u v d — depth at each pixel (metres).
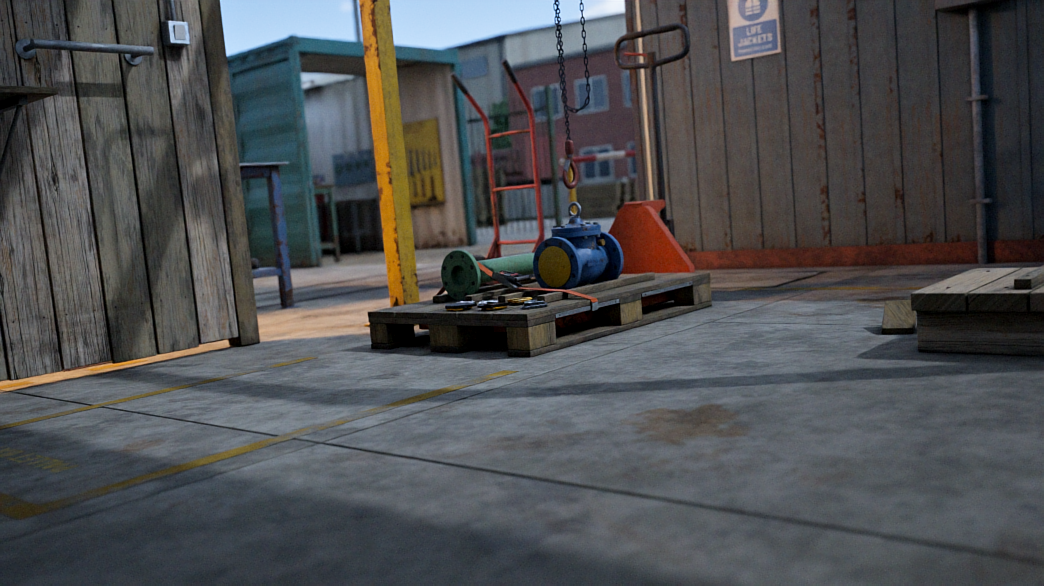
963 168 4.668
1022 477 1.497
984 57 4.540
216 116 3.900
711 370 2.582
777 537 1.339
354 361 3.309
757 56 5.282
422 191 12.192
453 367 3.002
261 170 5.455
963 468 1.567
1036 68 4.402
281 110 10.016
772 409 2.084
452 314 3.267
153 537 1.584
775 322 3.345
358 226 13.278
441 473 1.814
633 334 3.358
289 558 1.428
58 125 3.415
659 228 4.136
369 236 13.134
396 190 4.211
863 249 5.034
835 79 5.024
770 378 2.410
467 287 3.605
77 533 1.643
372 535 1.498
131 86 3.623
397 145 4.216
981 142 4.556
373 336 3.564
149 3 3.678
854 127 4.985
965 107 4.625
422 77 12.028
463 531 1.479
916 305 2.527
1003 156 4.544
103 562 1.484
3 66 3.274
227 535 1.561
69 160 3.445
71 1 3.450
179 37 3.713
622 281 3.660
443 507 1.606
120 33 3.590
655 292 3.620
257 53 10.310
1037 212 4.480
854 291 4.014
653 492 1.586
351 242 13.374
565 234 3.536
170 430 2.430
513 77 4.574
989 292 2.410
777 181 5.316
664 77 5.699
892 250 4.935
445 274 3.676
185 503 1.766
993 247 4.614
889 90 4.850
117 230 3.581
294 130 9.942
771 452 1.757
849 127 5.010
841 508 1.431
